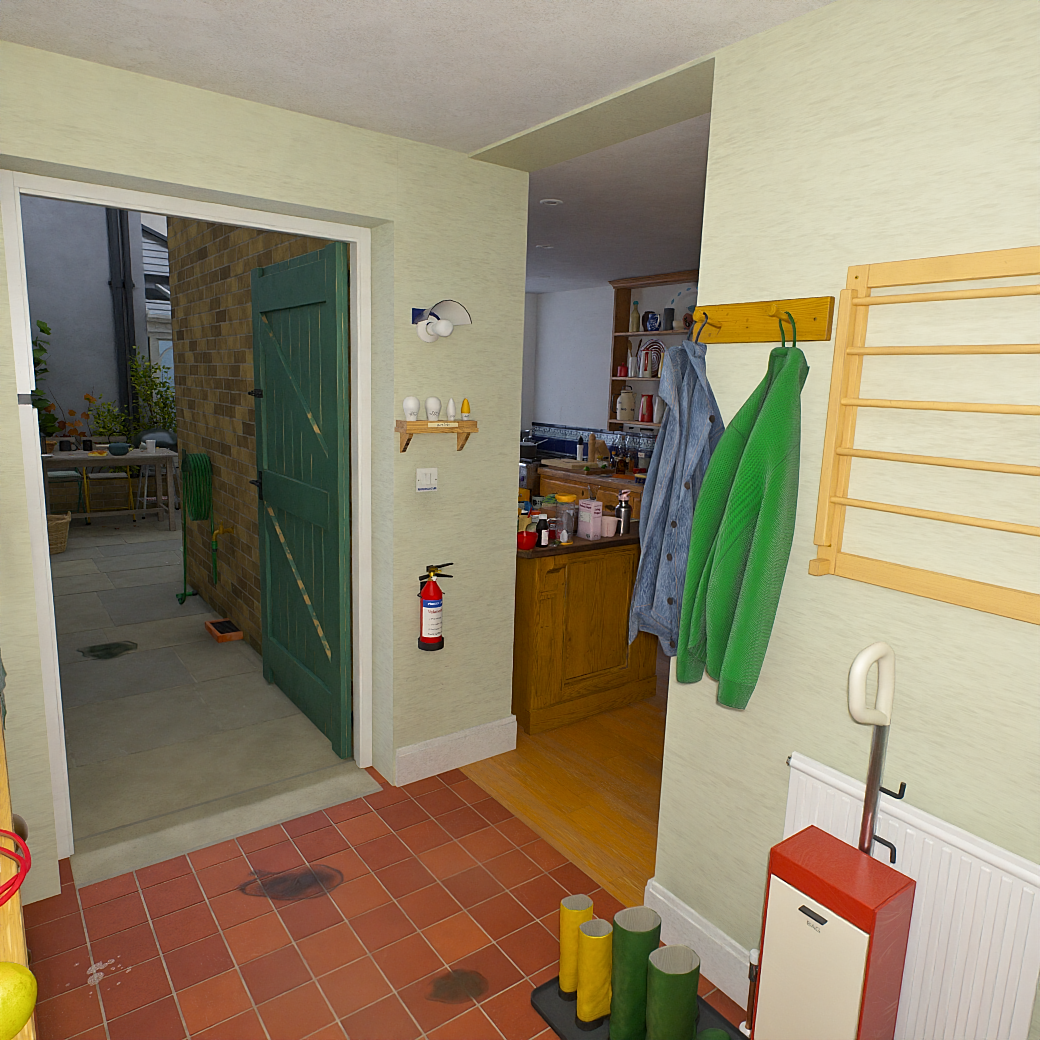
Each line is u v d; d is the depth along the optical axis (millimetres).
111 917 2098
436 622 2706
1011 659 1322
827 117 1516
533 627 3185
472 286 2666
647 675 3675
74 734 3133
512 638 3048
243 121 2134
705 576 1611
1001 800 1354
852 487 1536
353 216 2409
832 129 1510
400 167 2433
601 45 1712
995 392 1308
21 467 1955
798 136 1571
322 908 2161
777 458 1526
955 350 1315
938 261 1348
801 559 1646
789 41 1570
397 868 2349
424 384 2617
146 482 7670
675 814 2020
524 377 6670
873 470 1498
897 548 1471
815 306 1548
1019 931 1282
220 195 2183
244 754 3019
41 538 2163
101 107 1929
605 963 1760
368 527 2779
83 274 7805
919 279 1377
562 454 6296
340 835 2507
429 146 2481
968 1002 1362
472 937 2068
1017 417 1284
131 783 2780
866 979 1278
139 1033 1735
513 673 3361
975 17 1287
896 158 1413
